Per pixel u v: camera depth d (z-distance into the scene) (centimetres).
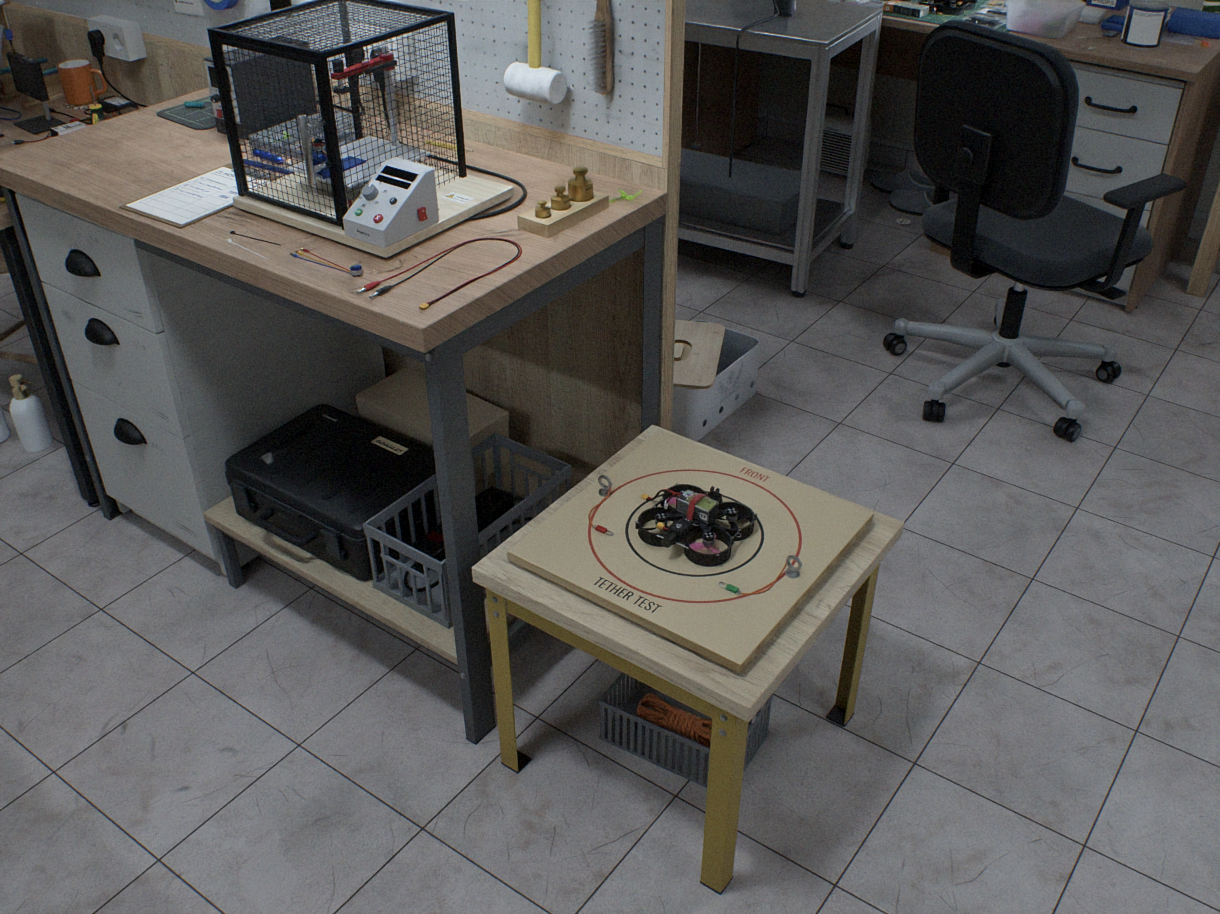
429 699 215.7
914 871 184.4
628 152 196.5
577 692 217.2
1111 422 293.7
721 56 418.6
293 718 211.7
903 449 283.7
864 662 223.5
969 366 295.1
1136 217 257.0
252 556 246.8
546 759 203.9
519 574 176.6
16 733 208.1
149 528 258.2
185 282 208.7
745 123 450.2
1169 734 207.7
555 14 191.9
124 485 248.3
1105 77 315.2
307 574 215.3
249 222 185.7
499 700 193.1
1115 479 273.2
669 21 179.5
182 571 245.9
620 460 197.0
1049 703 214.3
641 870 185.0
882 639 228.7
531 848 188.5
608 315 217.4
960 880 182.9
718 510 180.0
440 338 159.7
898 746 206.0
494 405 240.1
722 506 183.4
